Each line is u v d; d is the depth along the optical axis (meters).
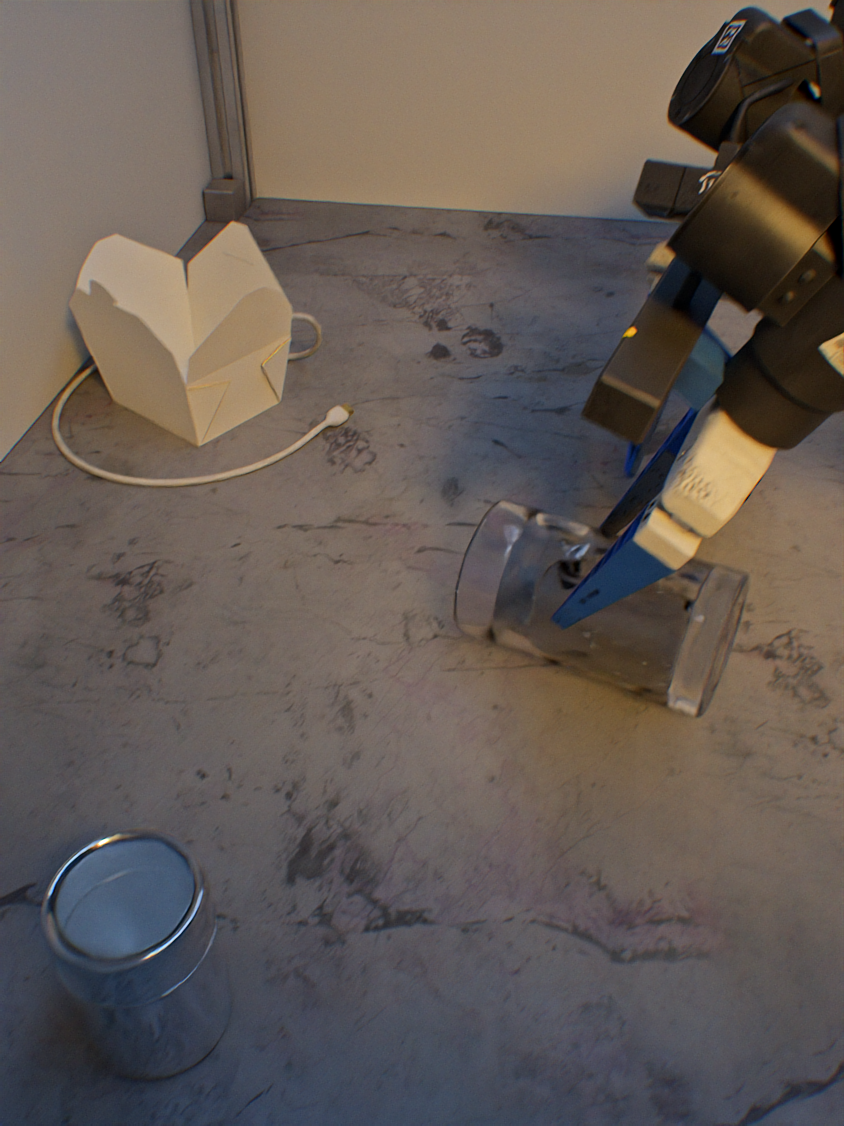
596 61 1.103
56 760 0.593
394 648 0.662
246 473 0.813
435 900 0.523
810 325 0.432
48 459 0.829
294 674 0.645
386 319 1.014
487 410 0.884
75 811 0.566
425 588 0.707
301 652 0.660
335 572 0.720
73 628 0.677
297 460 0.826
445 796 0.573
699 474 0.470
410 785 0.579
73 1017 0.477
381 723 0.614
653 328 0.478
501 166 1.189
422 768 0.588
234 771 0.587
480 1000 0.483
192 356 0.772
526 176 1.192
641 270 1.099
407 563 0.727
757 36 0.589
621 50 1.093
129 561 0.730
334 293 1.059
